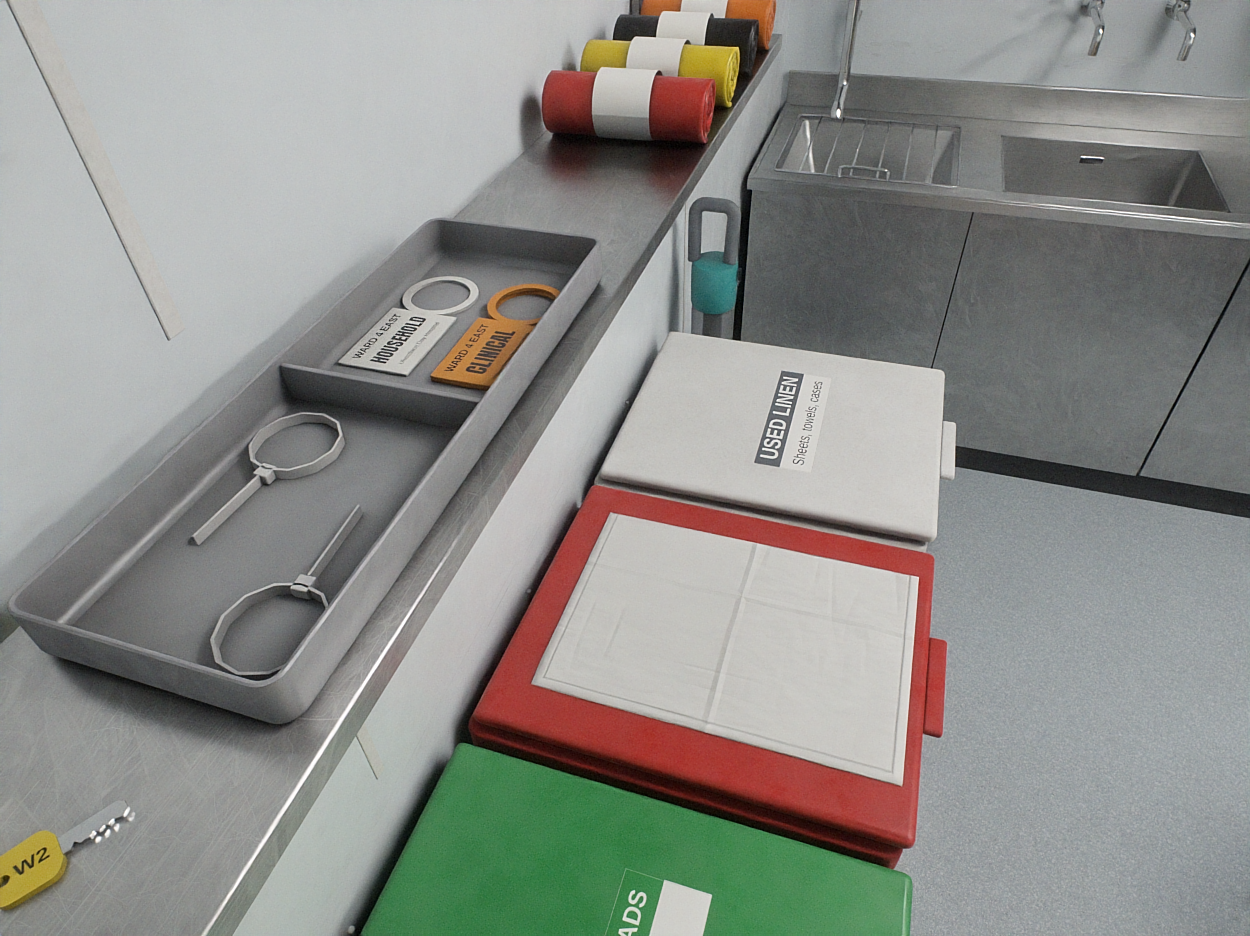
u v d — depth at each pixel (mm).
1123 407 2263
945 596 2235
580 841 858
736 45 976
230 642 393
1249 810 1776
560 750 968
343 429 513
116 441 463
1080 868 1698
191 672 348
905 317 2293
